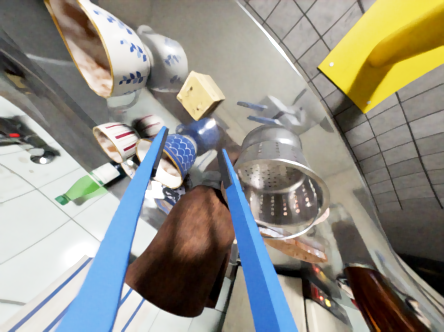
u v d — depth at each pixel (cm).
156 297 8.5
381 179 70.8
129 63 9.7
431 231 75.3
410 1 35.0
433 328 21.8
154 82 14.5
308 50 53.2
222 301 44.0
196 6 8.2
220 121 14.1
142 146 14.4
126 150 19.6
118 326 19.2
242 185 17.8
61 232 26.8
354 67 47.9
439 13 28.4
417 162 56.7
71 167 34.9
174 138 14.5
